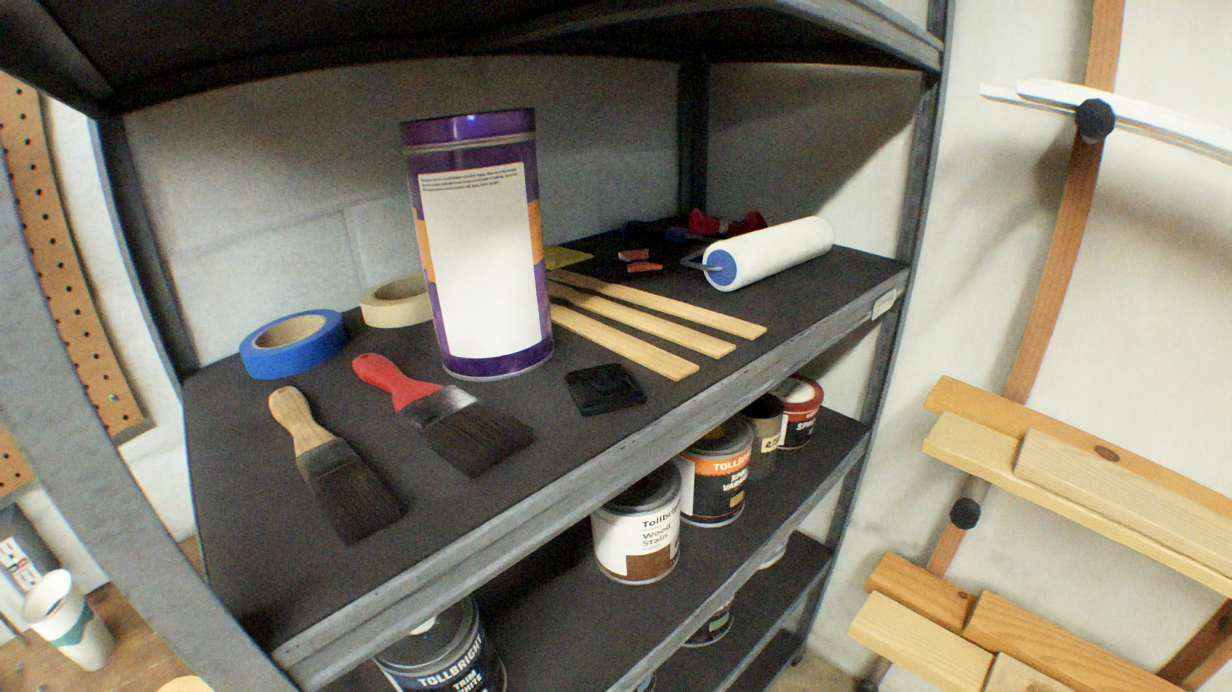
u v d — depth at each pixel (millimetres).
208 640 161
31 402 91
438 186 320
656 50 731
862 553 1064
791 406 763
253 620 206
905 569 857
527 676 489
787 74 746
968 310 716
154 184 353
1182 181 424
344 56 428
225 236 434
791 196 848
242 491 285
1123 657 686
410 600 251
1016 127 553
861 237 792
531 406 374
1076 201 481
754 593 965
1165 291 493
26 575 300
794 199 846
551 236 770
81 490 111
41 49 110
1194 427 514
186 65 293
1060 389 653
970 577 888
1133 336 547
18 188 230
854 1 340
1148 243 489
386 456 322
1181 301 481
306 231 501
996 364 715
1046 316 564
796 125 780
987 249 657
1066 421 662
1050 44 468
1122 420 596
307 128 452
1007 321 678
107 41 159
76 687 289
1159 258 484
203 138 372
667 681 809
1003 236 632
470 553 269
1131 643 669
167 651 356
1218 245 418
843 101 707
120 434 400
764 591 969
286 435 340
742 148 869
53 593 303
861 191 757
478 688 420
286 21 273
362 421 357
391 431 346
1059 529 724
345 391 394
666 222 875
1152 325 522
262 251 471
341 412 367
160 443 441
